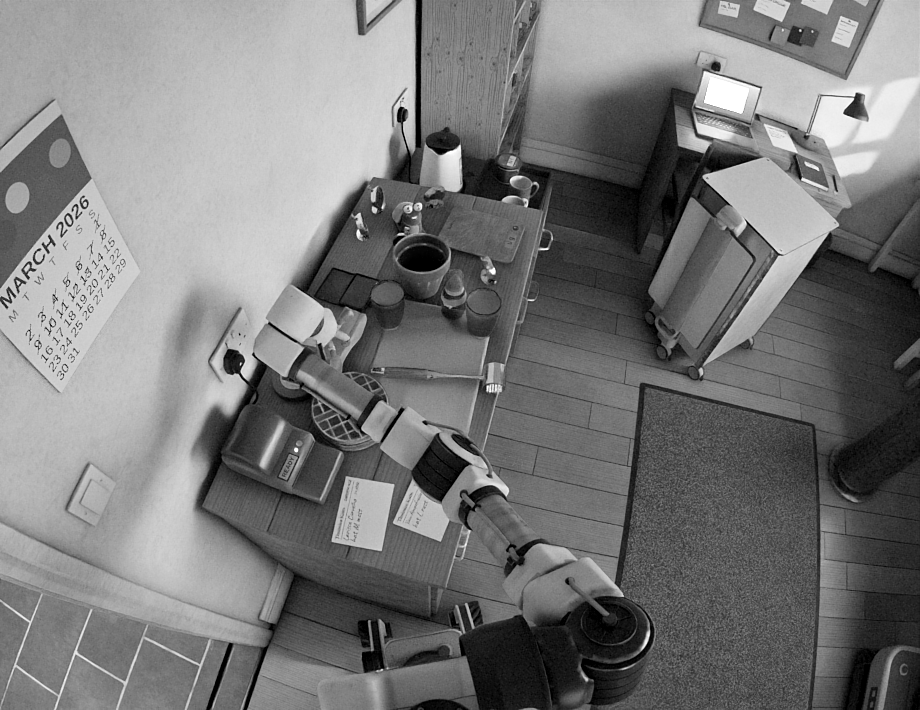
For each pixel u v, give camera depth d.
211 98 0.798
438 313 1.377
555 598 0.564
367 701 0.452
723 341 2.168
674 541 1.934
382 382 1.254
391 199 1.615
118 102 0.592
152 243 0.763
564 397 2.289
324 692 0.456
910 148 2.261
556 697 0.467
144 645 1.569
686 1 2.136
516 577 0.632
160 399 0.878
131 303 0.745
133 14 0.552
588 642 0.499
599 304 2.591
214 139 0.847
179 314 0.887
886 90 2.077
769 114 2.468
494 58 1.731
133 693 1.456
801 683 1.577
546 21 2.439
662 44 2.363
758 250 1.741
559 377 2.345
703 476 2.096
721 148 2.014
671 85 2.535
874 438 1.864
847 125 2.331
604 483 2.074
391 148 1.851
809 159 2.233
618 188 3.121
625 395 2.309
